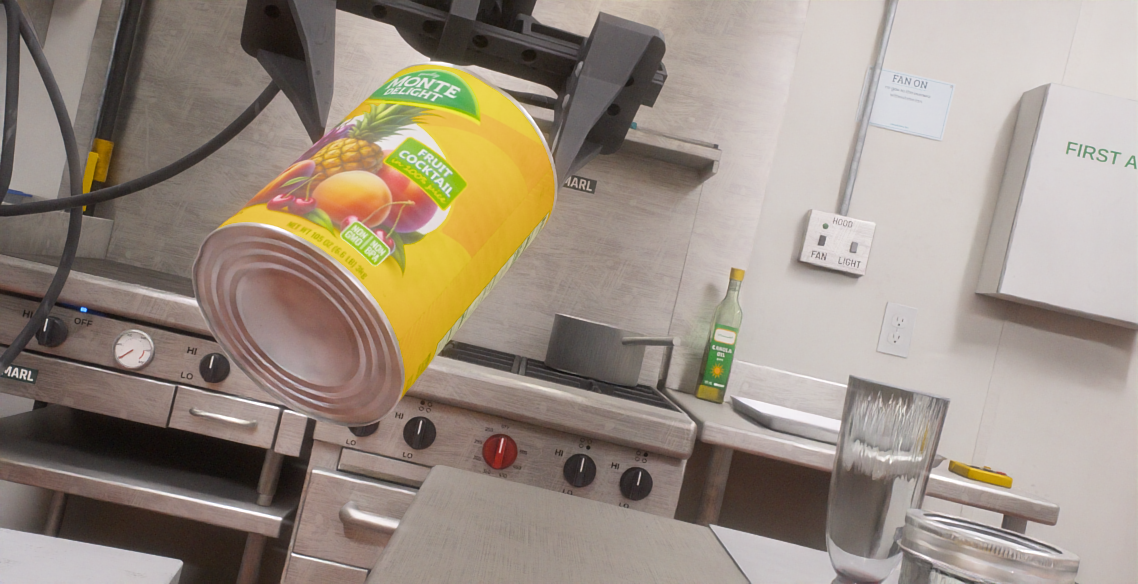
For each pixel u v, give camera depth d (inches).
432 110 16.24
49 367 84.28
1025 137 111.76
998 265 110.74
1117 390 115.15
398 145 15.66
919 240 114.89
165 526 113.66
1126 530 115.13
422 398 81.39
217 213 113.66
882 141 114.86
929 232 114.91
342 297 14.54
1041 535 115.00
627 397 92.77
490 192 16.08
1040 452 115.02
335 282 14.43
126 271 99.56
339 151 15.57
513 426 82.75
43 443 91.00
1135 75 115.25
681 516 114.46
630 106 20.01
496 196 16.17
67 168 113.45
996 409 114.85
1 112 113.52
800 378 113.18
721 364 107.80
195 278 15.66
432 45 20.02
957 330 114.93
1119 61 115.23
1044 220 109.14
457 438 82.68
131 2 111.48
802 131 114.74
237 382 84.48
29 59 113.57
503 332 110.49
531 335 110.53
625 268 110.69
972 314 114.96
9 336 84.24
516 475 82.74
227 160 113.69
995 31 115.06
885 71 114.74
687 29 114.43
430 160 15.66
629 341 100.08
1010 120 115.06
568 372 101.37
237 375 84.49
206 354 84.45
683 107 114.40
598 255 110.65
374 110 16.35
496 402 80.96
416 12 19.28
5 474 83.75
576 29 114.26
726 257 114.43
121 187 23.47
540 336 110.54
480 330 110.45
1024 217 109.11
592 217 110.65
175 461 94.78
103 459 89.99
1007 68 115.07
